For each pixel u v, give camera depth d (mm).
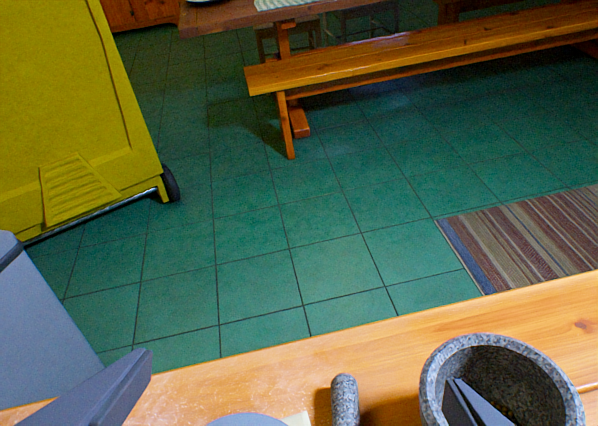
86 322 1783
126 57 4206
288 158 2503
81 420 85
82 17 1707
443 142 2454
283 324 1659
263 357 526
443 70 3150
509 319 524
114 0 4508
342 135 2643
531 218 1915
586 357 477
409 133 2568
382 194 2173
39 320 1288
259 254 1959
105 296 1879
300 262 1891
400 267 1802
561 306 529
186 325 1711
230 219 2169
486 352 418
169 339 1670
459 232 1904
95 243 2156
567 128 2411
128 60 4134
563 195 2001
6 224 1909
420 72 2474
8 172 1834
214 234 2101
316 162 2457
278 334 1628
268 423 460
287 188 2306
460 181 2176
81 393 95
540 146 2316
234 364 523
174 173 2549
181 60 3960
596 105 2552
